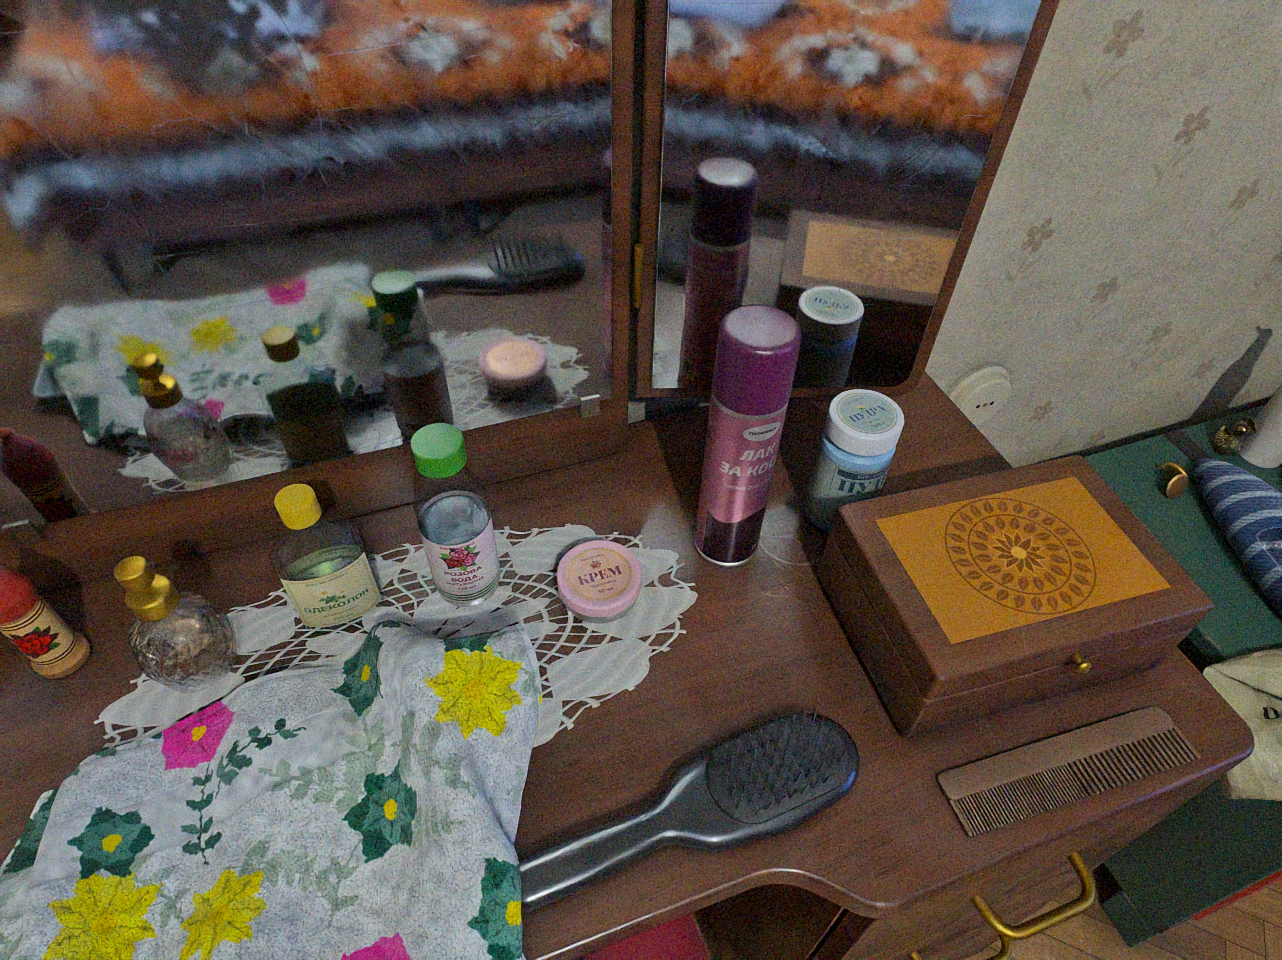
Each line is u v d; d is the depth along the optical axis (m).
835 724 0.525
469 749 0.473
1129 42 0.653
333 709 0.519
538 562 0.623
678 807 0.484
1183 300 0.944
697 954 0.688
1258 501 0.910
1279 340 1.093
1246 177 0.825
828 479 0.613
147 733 0.523
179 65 0.389
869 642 0.549
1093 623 0.500
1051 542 0.542
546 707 0.543
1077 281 0.849
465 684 0.482
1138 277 0.882
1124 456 1.035
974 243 0.755
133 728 0.524
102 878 0.449
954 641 0.488
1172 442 1.054
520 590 0.605
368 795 0.488
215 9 0.379
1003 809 0.503
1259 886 0.925
